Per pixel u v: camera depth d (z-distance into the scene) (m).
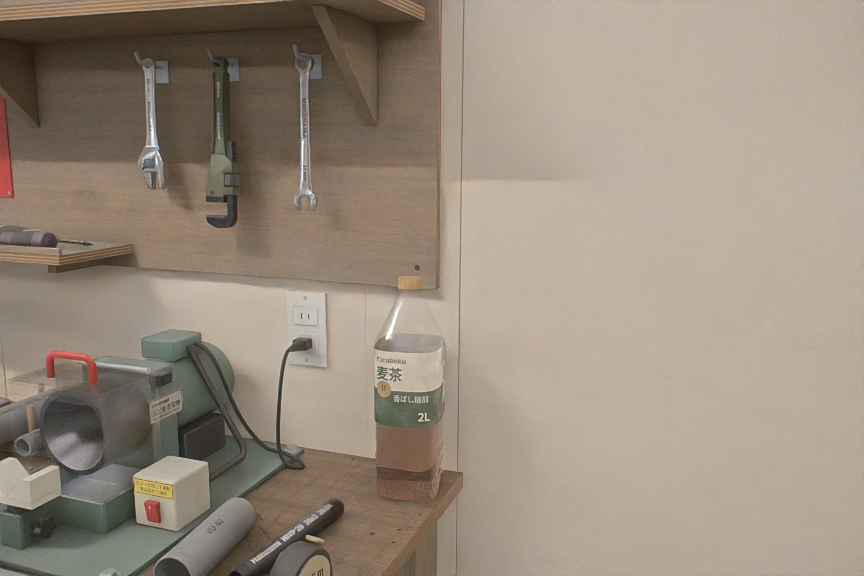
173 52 1.189
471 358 1.118
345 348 1.189
